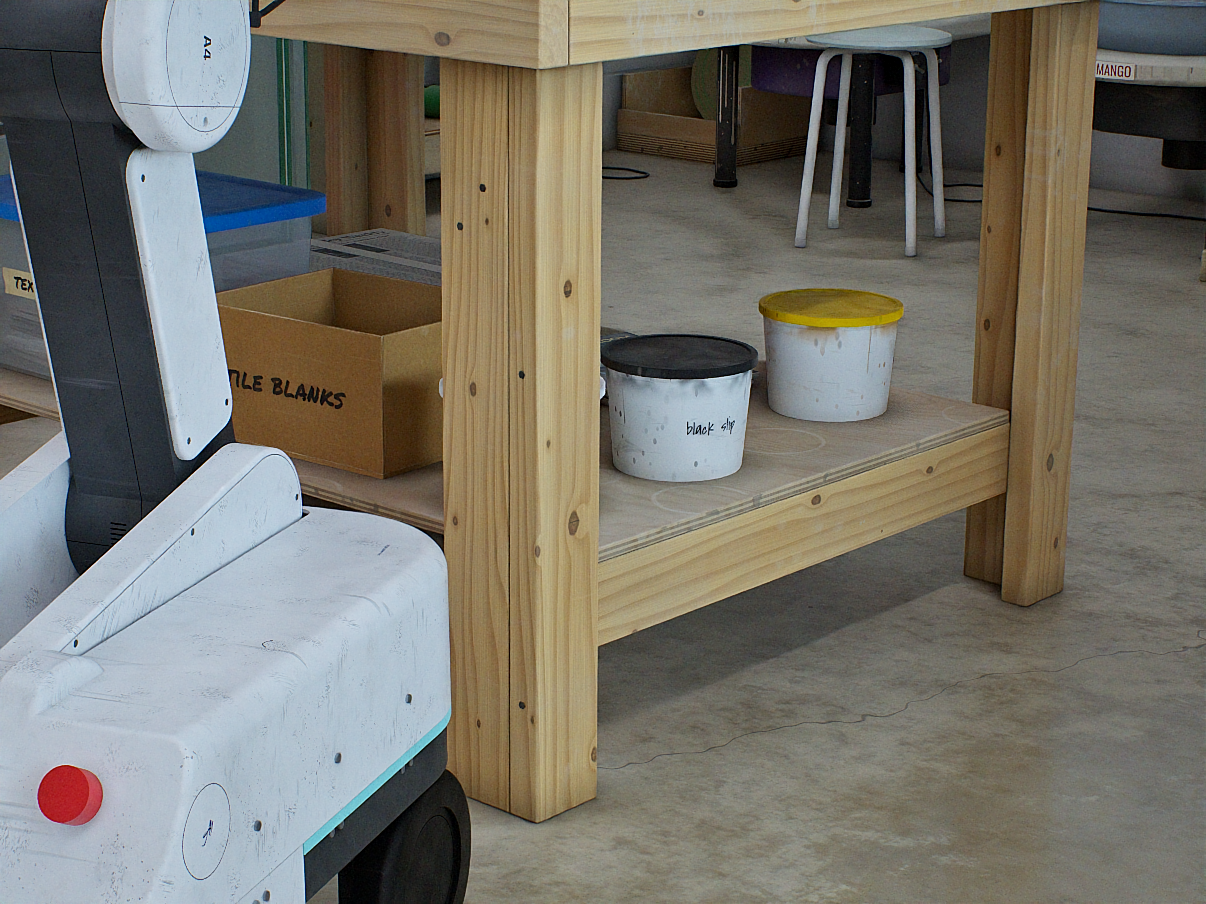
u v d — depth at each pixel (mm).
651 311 4674
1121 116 5257
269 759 1749
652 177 6155
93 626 1819
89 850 1647
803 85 5801
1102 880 2320
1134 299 4812
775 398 2995
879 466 2835
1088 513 3447
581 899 2273
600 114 2306
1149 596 3107
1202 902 2277
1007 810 2473
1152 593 3119
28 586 2021
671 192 5946
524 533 2362
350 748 1878
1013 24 2970
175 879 1638
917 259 5178
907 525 2898
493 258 2317
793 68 5811
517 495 2358
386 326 2987
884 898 2280
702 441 2699
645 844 2389
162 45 1806
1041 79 2900
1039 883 2313
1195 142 5374
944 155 6343
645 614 2559
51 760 1672
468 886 2297
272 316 2764
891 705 2744
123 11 1803
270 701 1747
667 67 6694
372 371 2686
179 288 1975
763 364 3237
